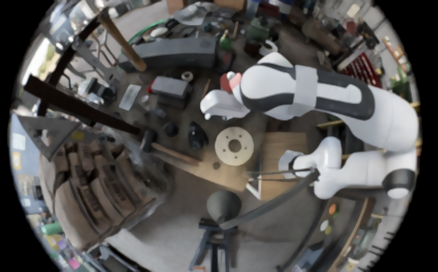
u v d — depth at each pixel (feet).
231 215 1.000
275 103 0.554
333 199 3.304
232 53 2.238
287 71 0.475
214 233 3.827
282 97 0.511
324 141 1.127
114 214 1.587
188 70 2.193
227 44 2.143
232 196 1.255
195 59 1.956
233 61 2.250
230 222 0.834
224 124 1.984
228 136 1.928
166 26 2.379
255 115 2.021
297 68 0.421
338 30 3.127
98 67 0.676
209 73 2.178
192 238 3.752
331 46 4.614
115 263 2.075
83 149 1.824
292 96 0.473
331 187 0.839
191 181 4.267
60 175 0.800
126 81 2.171
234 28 2.532
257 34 1.827
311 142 4.581
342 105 0.303
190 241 3.712
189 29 2.511
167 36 2.365
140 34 4.788
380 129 0.175
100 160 2.298
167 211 3.991
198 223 3.920
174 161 1.861
